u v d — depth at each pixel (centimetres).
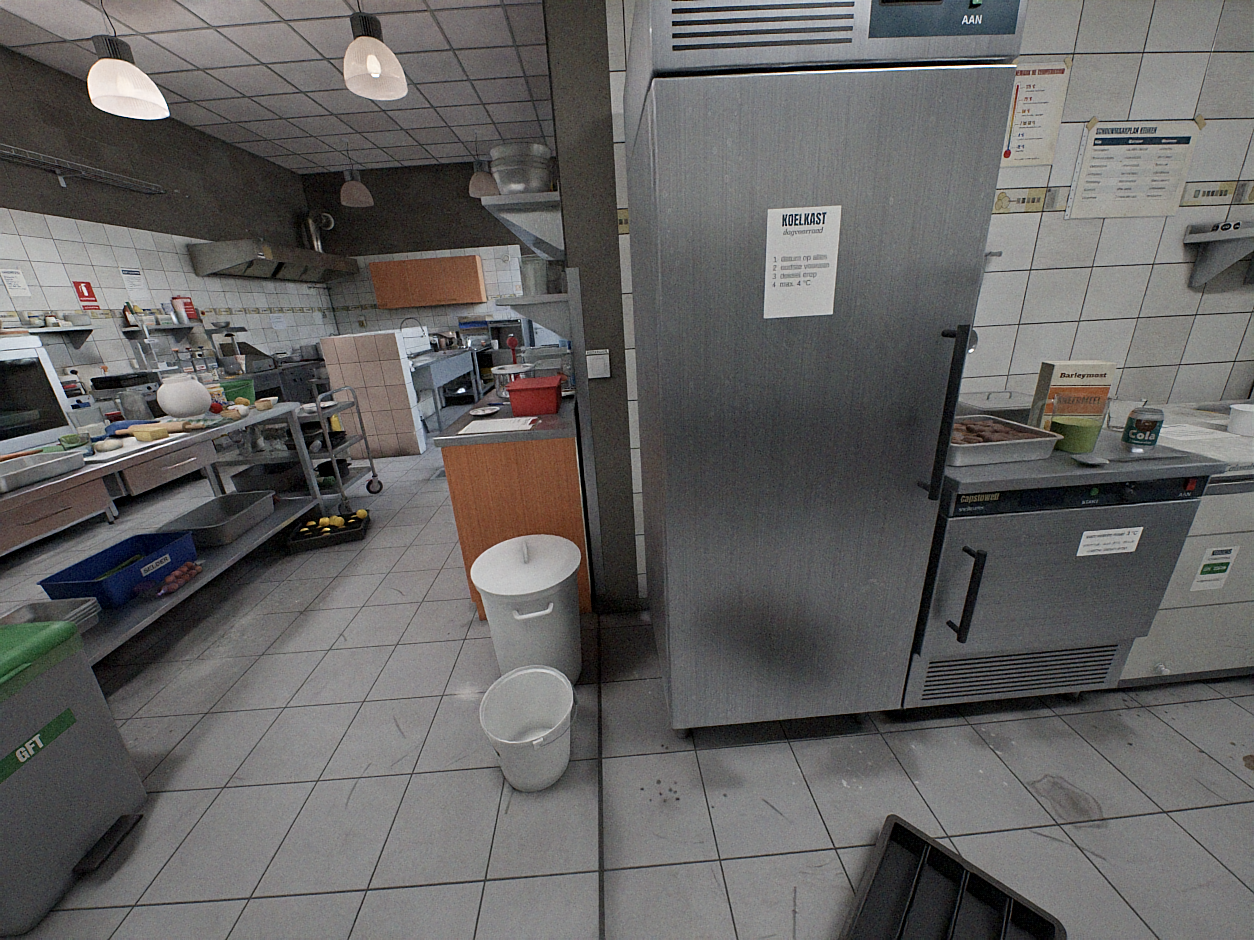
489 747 147.1
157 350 423.0
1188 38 142.9
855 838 115.7
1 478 147.1
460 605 220.5
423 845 120.5
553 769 132.1
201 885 114.0
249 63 406.4
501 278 783.8
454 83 474.4
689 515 109.4
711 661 124.5
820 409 102.0
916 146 85.4
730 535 111.7
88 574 211.2
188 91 444.0
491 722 137.6
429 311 796.4
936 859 106.6
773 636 122.6
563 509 191.8
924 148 85.6
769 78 80.8
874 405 102.2
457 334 772.5
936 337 97.7
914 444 105.8
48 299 371.2
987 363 176.7
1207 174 156.9
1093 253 164.5
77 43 354.1
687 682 126.6
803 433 103.7
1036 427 135.6
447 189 735.9
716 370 98.1
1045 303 169.9
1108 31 141.7
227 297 560.5
